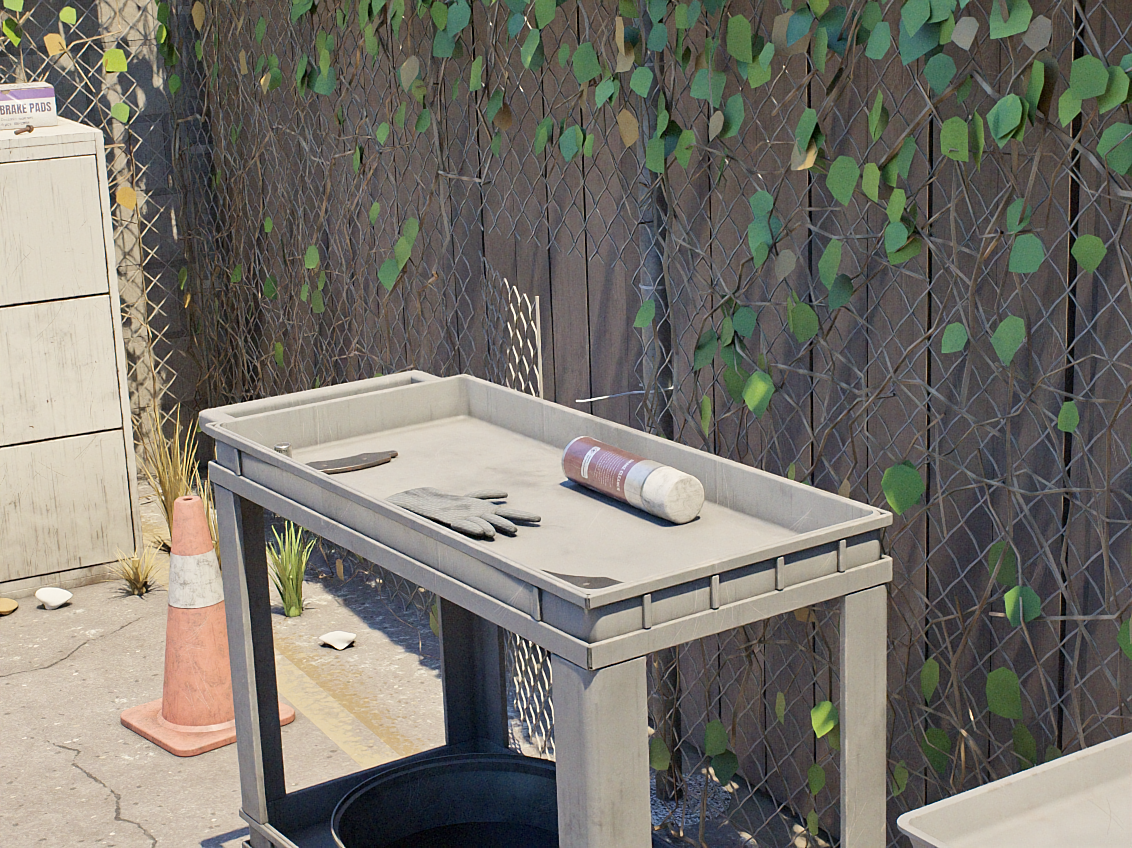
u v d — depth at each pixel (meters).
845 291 2.672
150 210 5.467
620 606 2.138
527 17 3.461
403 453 2.910
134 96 5.380
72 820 3.546
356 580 4.729
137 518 4.791
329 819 3.098
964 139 2.400
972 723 2.575
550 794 3.022
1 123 4.639
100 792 3.653
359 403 2.985
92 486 4.721
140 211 5.454
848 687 2.353
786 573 2.267
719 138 2.863
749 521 2.539
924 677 2.694
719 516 2.564
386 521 2.460
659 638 2.170
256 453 2.728
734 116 2.826
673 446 2.657
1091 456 2.375
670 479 2.521
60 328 4.605
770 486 2.501
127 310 5.302
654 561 2.403
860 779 2.395
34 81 5.245
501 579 2.253
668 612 2.178
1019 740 2.556
